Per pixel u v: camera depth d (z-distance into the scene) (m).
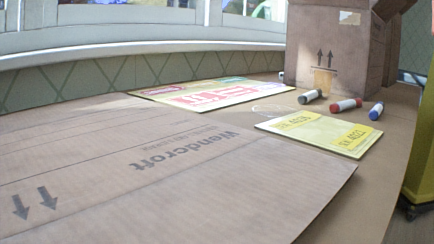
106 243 0.142
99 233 0.149
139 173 0.226
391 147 0.332
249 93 0.593
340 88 0.649
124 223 0.161
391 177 0.250
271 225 0.168
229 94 0.574
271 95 0.607
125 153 0.263
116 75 0.624
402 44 2.658
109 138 0.298
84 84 0.568
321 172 0.241
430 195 1.253
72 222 0.154
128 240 0.147
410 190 1.319
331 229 0.178
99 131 0.316
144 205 0.183
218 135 0.320
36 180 0.196
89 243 0.139
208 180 0.222
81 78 0.558
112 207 0.176
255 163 0.255
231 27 1.122
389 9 0.640
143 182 0.212
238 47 0.860
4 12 0.489
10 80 0.434
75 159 0.241
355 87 0.623
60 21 0.617
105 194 0.191
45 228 0.144
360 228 0.176
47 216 0.155
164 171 0.232
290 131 0.367
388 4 0.594
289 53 0.720
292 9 0.681
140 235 0.152
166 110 0.414
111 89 0.624
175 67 0.753
